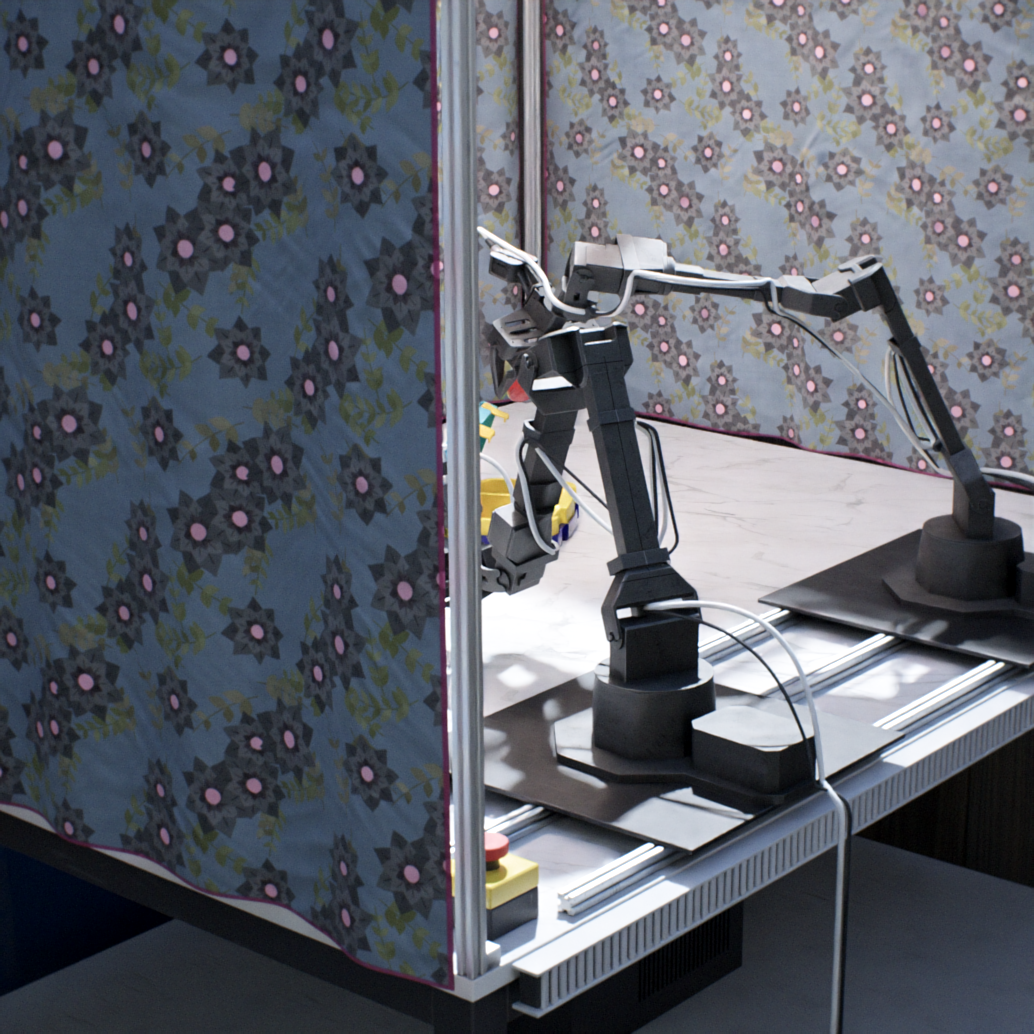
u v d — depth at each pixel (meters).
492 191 3.978
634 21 3.823
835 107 3.616
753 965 3.451
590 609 3.073
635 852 2.327
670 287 2.904
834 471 3.674
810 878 3.725
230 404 2.133
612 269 2.885
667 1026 3.282
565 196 4.007
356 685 2.077
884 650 2.895
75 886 3.689
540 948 2.189
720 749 2.452
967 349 3.570
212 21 2.036
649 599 2.521
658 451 2.582
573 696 2.709
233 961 3.471
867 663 2.865
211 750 2.240
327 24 1.943
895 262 3.626
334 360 2.019
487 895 2.181
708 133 3.795
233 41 2.031
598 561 3.260
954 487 3.047
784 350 3.810
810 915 3.602
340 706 2.105
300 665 2.155
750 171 3.755
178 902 2.383
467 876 2.095
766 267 3.788
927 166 3.541
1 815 2.548
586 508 2.642
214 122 2.061
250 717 2.218
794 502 3.518
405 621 2.027
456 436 1.992
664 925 2.283
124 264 2.172
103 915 3.749
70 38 2.150
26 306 2.258
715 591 3.137
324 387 2.042
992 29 3.423
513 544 2.716
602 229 3.961
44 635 2.355
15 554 2.384
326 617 2.105
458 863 2.099
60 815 2.405
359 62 1.923
